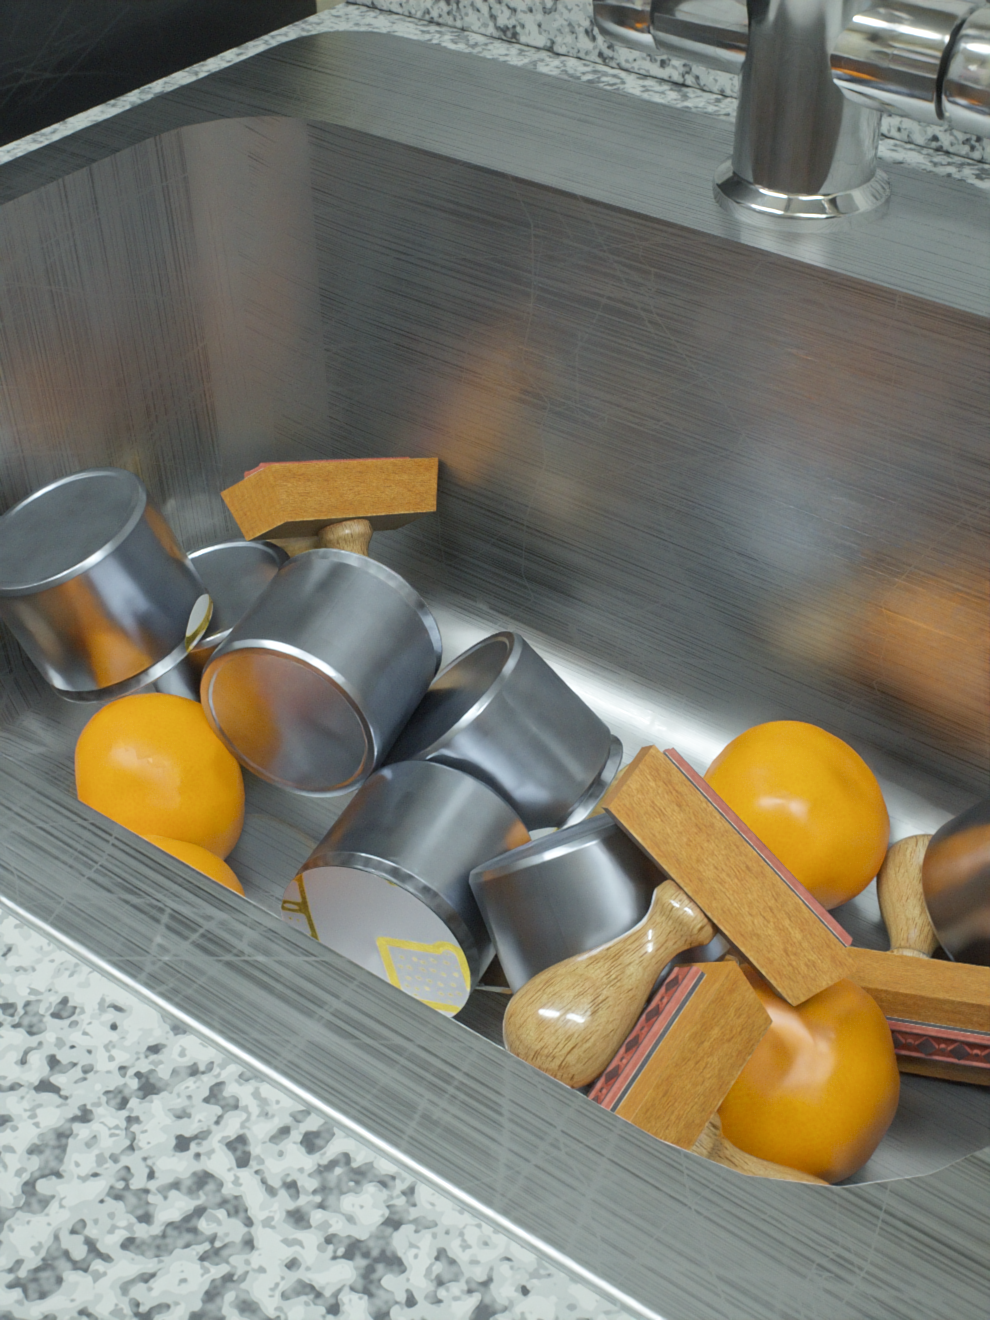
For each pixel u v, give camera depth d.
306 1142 0.271
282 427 0.653
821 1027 0.442
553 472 0.596
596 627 0.620
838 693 0.567
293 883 0.496
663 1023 0.422
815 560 0.547
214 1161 0.269
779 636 0.571
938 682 0.541
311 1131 0.273
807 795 0.512
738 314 0.520
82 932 0.302
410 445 0.633
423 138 0.569
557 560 0.616
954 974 0.484
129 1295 0.251
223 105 0.593
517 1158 0.265
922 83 0.472
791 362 0.517
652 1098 0.407
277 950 0.298
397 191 0.578
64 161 0.558
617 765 0.537
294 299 0.623
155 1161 0.269
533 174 0.546
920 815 0.563
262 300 0.623
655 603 0.597
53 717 0.613
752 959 0.427
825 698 0.572
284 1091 0.278
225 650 0.517
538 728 0.522
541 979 0.432
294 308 0.625
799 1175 0.428
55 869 0.314
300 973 0.294
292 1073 0.278
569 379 0.572
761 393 0.529
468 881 0.489
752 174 0.515
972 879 0.492
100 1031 0.289
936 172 0.553
